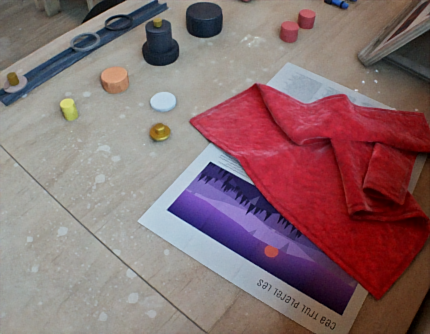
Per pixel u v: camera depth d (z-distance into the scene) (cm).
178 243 39.6
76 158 46.2
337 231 40.4
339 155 44.1
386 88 55.3
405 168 44.4
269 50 59.9
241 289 36.9
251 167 44.5
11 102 51.8
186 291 36.6
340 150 44.3
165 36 54.1
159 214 41.6
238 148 46.6
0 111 51.0
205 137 48.4
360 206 40.1
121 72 53.0
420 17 52.4
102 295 36.1
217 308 35.7
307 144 47.2
